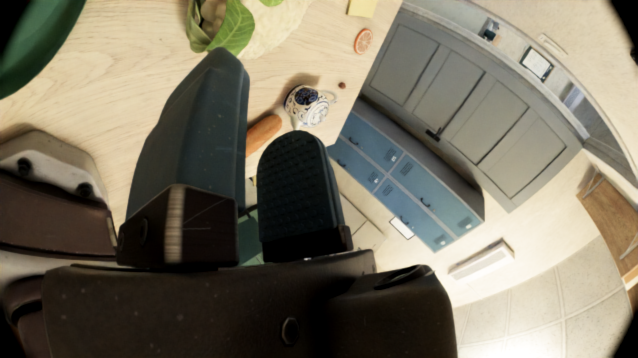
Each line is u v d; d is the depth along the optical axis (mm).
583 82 247
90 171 163
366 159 1755
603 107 209
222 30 119
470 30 1022
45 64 50
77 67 101
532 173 1024
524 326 915
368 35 432
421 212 1556
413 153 1475
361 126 1654
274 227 80
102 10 85
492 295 1620
